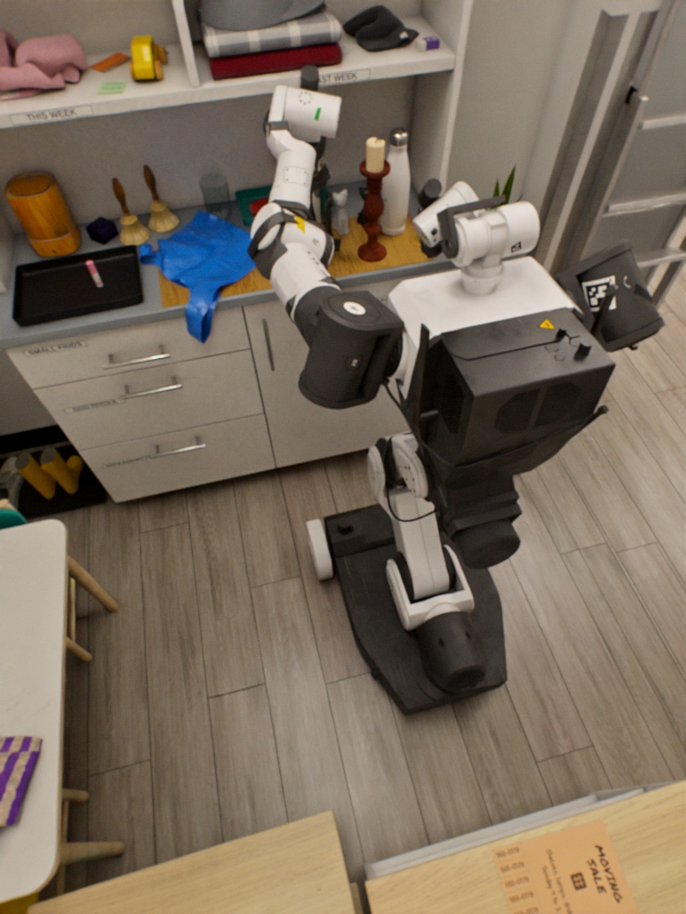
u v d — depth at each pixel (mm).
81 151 1387
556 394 728
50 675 1231
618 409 2281
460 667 1385
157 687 1705
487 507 1009
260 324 1454
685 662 1722
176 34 1242
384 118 1504
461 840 1422
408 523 1522
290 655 1752
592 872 910
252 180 1553
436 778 1559
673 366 2408
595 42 1342
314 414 1820
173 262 1397
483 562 1038
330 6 1270
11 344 1303
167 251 1405
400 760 1585
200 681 1713
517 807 1517
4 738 1157
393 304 835
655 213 1859
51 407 1511
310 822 1181
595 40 1341
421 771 1569
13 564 1380
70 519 2035
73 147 1376
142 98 1115
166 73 1167
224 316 1404
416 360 782
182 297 1355
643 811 956
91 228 1456
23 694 1209
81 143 1373
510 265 853
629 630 1780
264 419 1778
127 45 1237
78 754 1606
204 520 2024
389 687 1573
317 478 2117
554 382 707
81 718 1659
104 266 1422
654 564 1903
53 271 1414
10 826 1075
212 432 1767
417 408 814
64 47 1098
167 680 1716
